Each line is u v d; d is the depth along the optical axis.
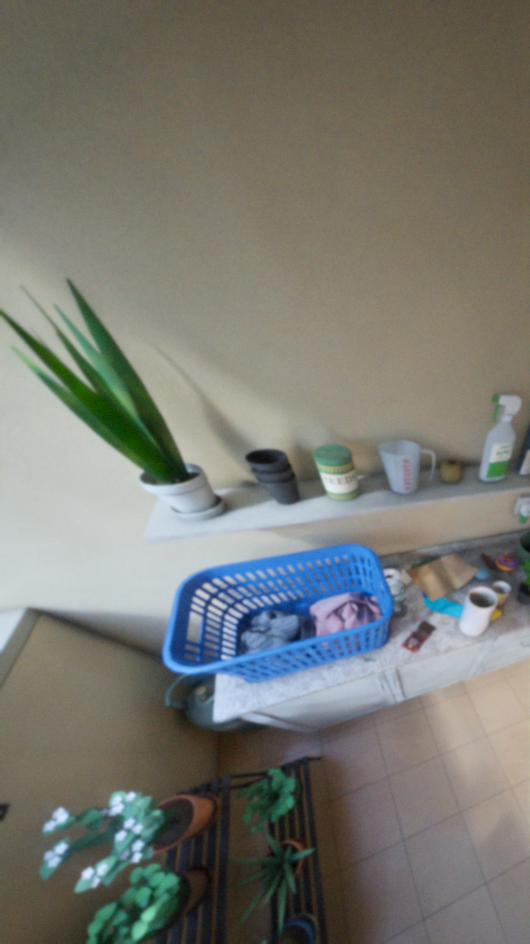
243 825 1.272
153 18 0.309
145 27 0.311
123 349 0.493
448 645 1.022
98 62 0.317
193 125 0.361
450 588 1.190
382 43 0.359
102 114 0.339
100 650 1.004
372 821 1.320
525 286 0.611
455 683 1.779
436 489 0.835
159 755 1.100
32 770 0.731
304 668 0.903
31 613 0.837
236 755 1.437
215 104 0.355
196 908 0.800
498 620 1.113
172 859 0.873
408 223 0.486
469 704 1.703
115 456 0.612
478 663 1.459
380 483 0.829
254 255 0.459
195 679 1.196
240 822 1.278
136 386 0.504
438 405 0.757
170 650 0.663
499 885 1.221
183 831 0.832
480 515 1.196
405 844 1.279
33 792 0.720
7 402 0.498
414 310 0.582
